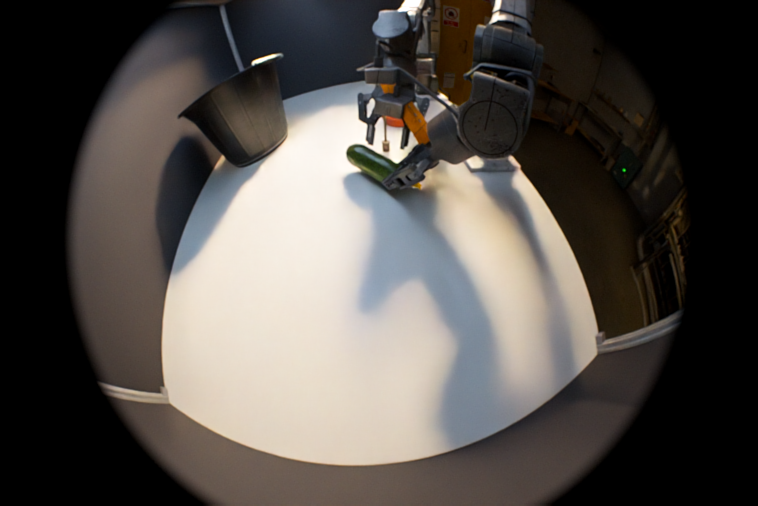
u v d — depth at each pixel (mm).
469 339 205
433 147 211
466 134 135
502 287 233
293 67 650
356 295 249
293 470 94
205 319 232
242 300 251
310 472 97
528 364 170
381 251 279
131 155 129
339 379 193
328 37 548
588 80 1084
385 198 331
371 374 195
